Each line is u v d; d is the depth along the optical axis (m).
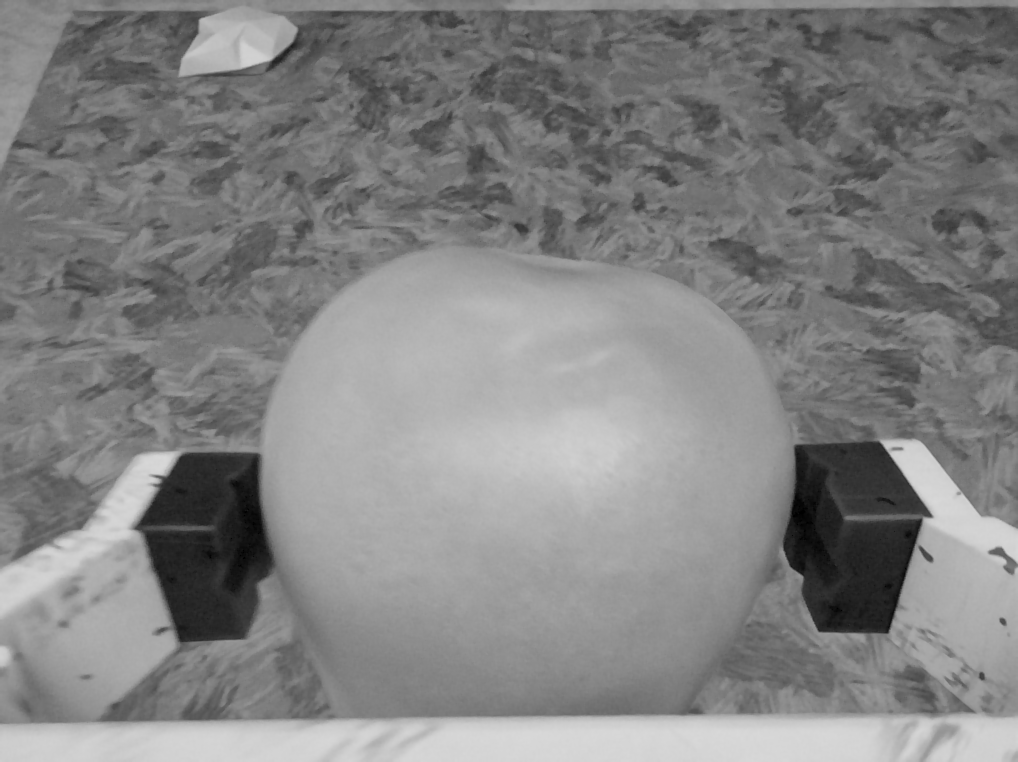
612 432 0.075
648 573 0.076
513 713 0.081
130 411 0.445
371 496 0.078
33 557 0.083
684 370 0.081
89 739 0.055
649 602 0.077
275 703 0.358
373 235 0.532
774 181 0.577
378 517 0.078
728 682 0.370
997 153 0.604
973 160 0.599
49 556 0.083
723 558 0.081
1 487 0.415
